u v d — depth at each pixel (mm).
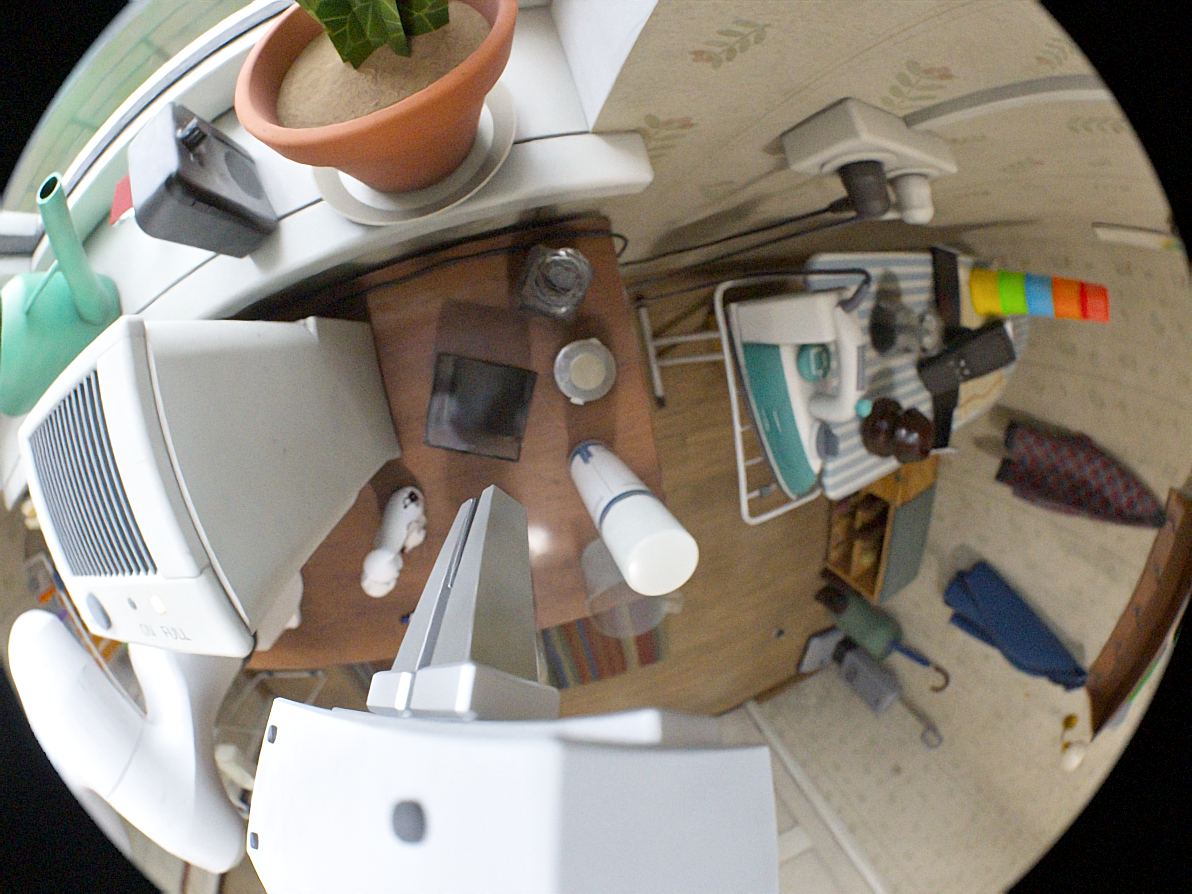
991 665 797
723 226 566
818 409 362
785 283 1322
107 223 107
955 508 1099
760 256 1135
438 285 340
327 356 231
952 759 826
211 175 94
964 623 905
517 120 182
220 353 117
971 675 903
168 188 70
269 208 152
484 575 87
